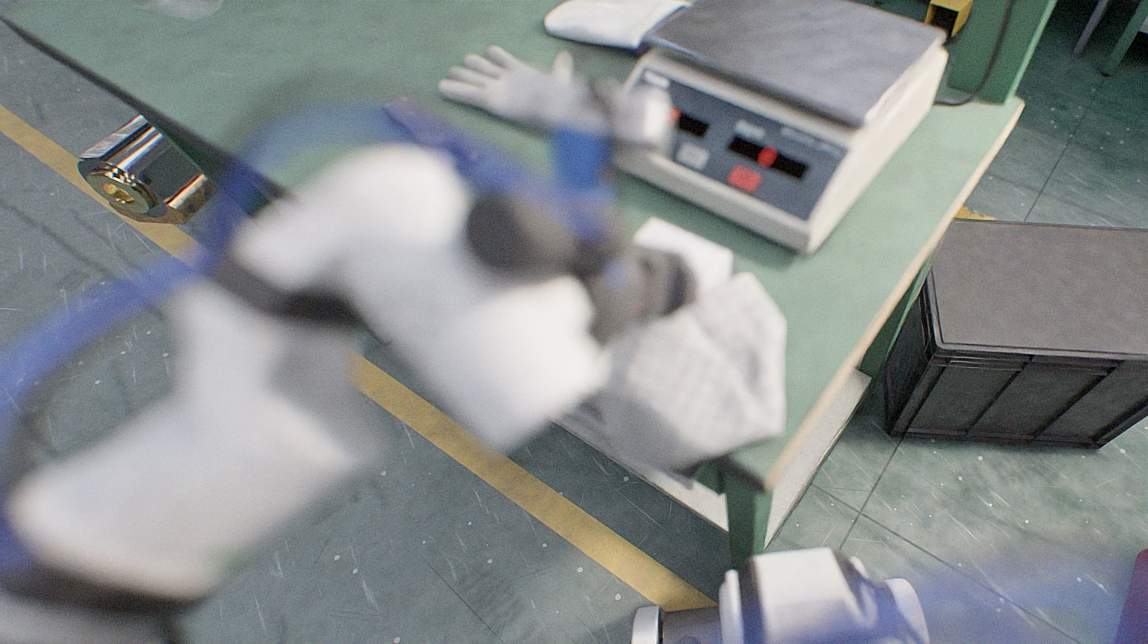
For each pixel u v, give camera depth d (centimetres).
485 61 71.2
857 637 14.0
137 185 133.9
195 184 144.5
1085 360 107.2
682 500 111.1
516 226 18.7
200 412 19.4
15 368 15.6
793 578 63.0
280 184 61.4
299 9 81.2
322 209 19.4
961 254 117.7
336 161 63.5
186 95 69.5
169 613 21.4
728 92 57.6
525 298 22.2
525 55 76.1
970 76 71.9
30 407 16.3
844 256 57.4
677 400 47.3
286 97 15.6
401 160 20.5
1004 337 106.4
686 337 48.2
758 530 78.3
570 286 26.7
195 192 144.0
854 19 61.6
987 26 66.6
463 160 62.5
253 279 19.2
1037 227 122.6
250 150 64.2
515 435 22.1
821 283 55.4
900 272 56.4
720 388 47.7
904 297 102.1
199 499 19.9
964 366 110.0
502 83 68.5
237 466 19.9
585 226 21.4
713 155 56.9
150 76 71.5
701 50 57.5
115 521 19.3
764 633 10.7
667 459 47.5
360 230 19.8
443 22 80.2
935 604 10.3
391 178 20.0
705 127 57.5
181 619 22.3
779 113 55.9
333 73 72.8
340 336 24.6
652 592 120.8
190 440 19.5
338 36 77.6
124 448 19.8
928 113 71.0
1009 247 119.2
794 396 48.4
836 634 13.6
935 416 132.3
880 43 59.0
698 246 52.2
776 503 111.2
